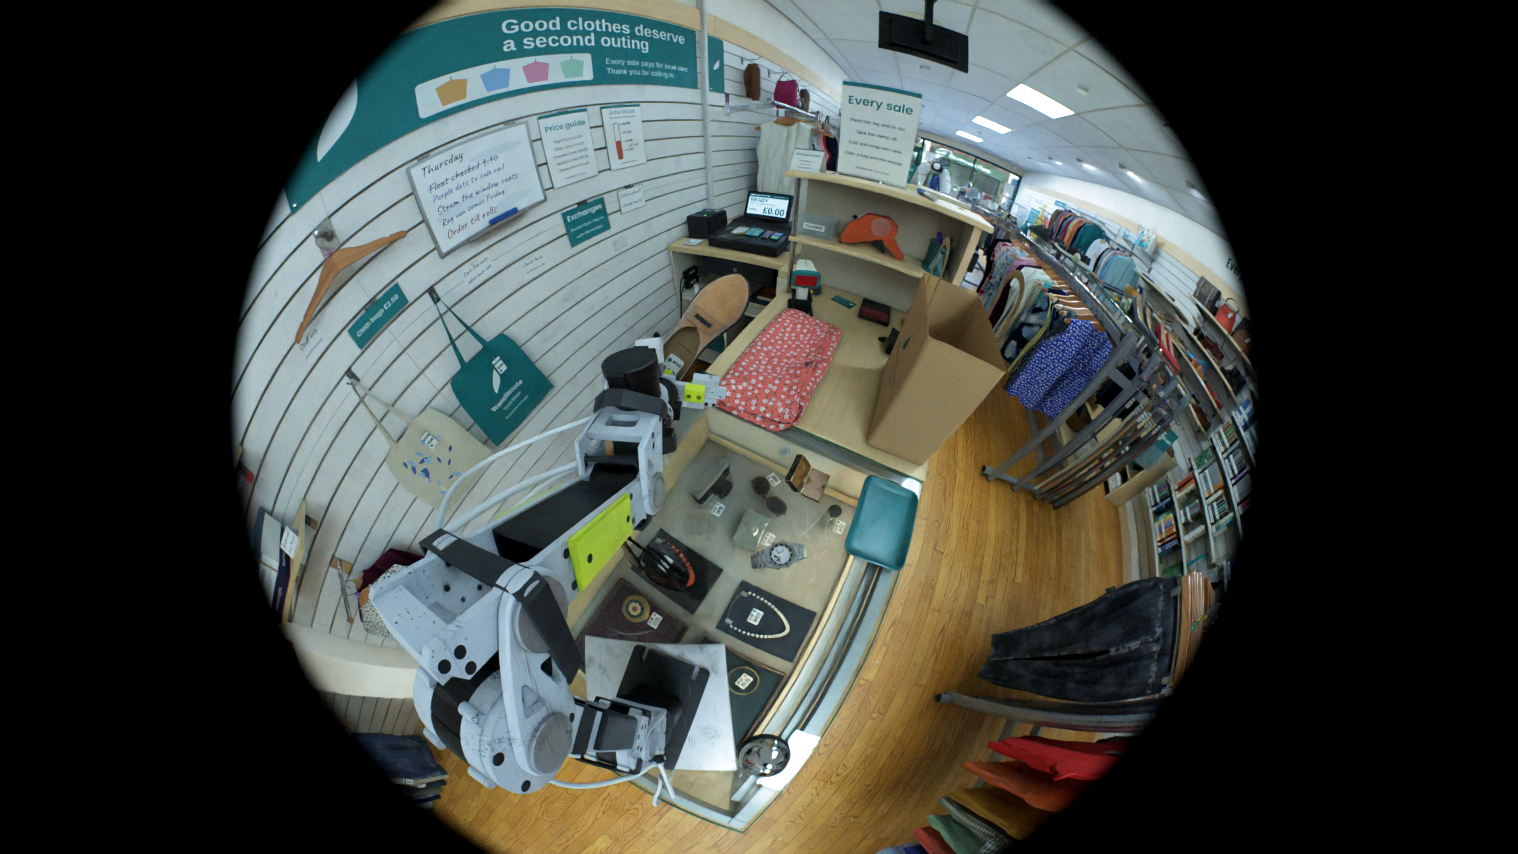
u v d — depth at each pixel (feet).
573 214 2.621
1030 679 1.256
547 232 2.468
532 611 0.267
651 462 0.861
